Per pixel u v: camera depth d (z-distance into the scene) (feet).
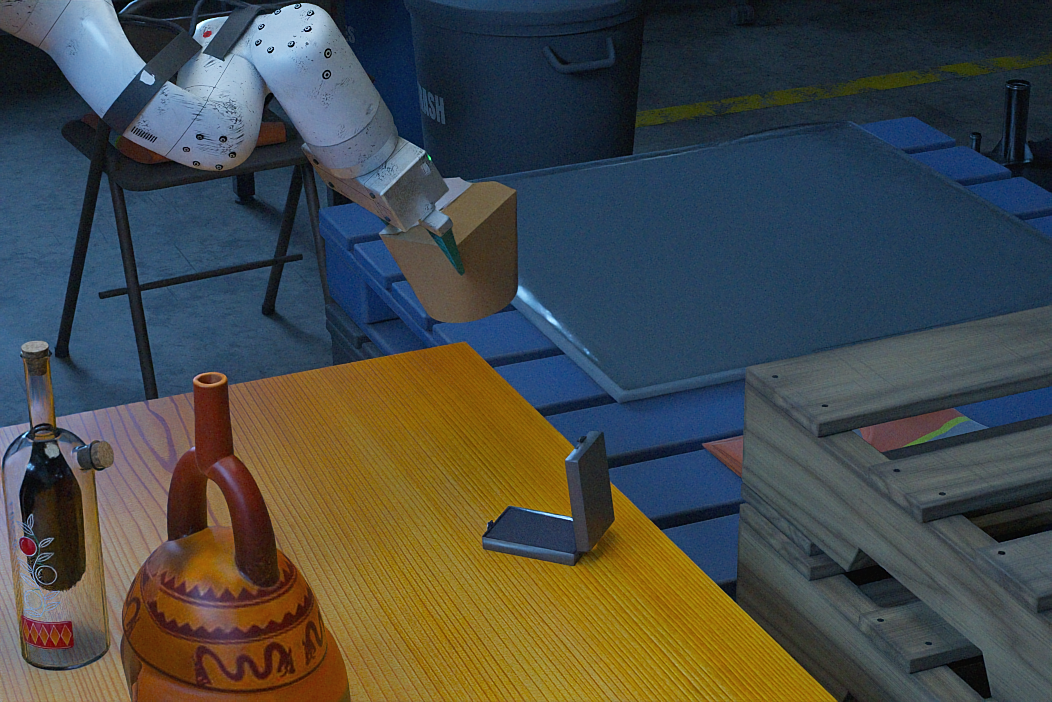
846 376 7.469
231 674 5.752
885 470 6.881
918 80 19.222
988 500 6.766
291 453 7.671
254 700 5.772
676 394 9.532
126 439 7.773
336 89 6.439
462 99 14.771
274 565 5.799
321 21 6.377
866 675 7.093
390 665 6.495
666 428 9.252
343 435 7.787
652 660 6.508
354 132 6.543
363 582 6.909
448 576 6.937
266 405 7.999
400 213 6.655
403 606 6.783
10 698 6.359
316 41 6.347
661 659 6.512
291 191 14.036
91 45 6.244
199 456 5.750
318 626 5.904
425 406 7.982
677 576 6.927
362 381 8.167
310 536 7.164
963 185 11.789
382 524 7.230
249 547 5.750
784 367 7.534
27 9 6.213
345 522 7.243
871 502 6.960
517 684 6.403
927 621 7.011
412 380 8.171
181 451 7.690
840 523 7.156
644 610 6.752
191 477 5.819
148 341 13.206
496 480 7.488
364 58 16.473
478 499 7.372
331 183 6.898
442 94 14.873
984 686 8.313
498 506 7.329
